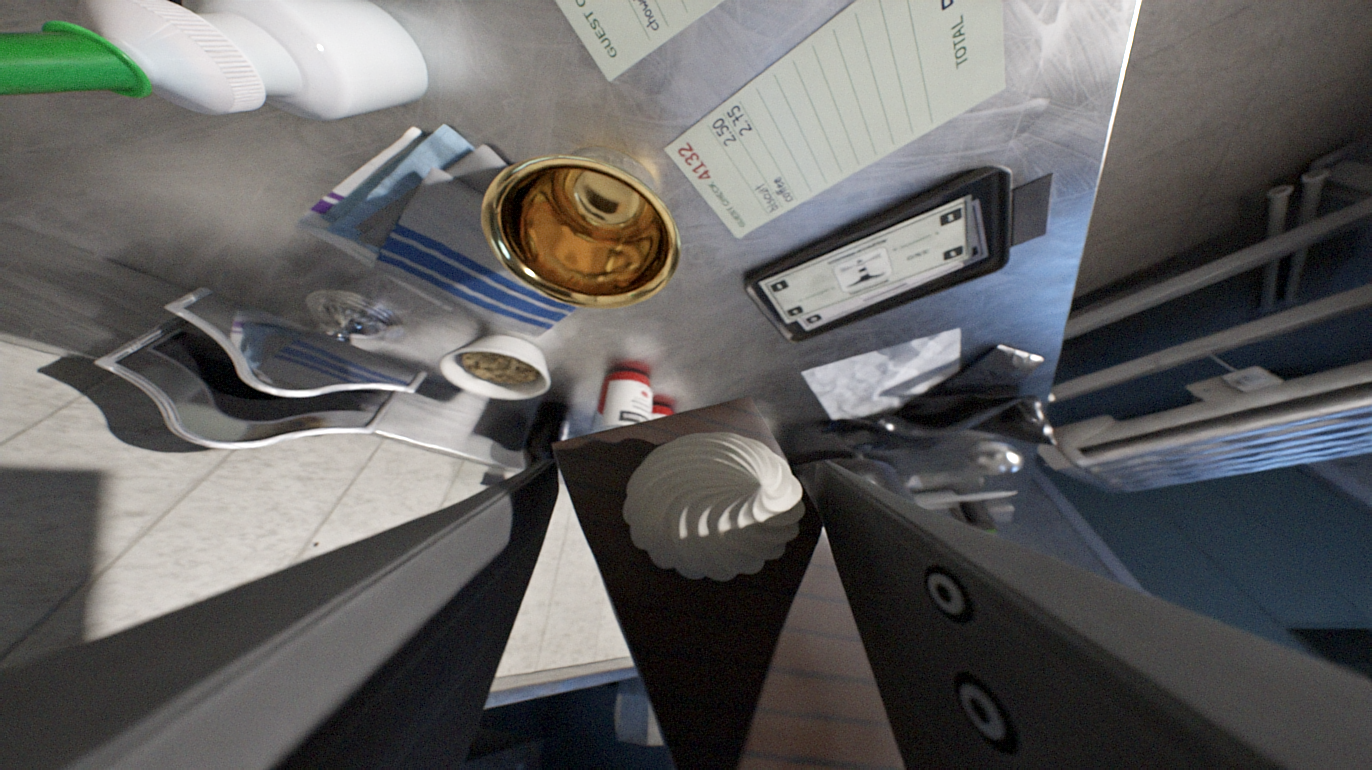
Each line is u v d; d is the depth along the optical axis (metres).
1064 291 0.336
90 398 0.250
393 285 0.307
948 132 0.219
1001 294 0.337
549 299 0.313
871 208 0.260
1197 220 1.115
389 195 0.231
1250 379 0.879
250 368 0.246
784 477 0.070
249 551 0.273
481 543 0.058
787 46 0.183
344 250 0.274
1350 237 1.186
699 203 0.253
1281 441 1.014
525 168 0.145
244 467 0.292
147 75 0.098
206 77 0.106
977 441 0.651
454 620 0.052
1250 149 0.940
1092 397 2.096
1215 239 1.178
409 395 0.405
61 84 0.084
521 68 0.187
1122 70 0.196
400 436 0.378
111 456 0.246
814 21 0.176
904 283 0.316
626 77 0.192
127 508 0.241
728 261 0.296
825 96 0.201
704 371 0.432
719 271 0.304
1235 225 1.135
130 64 0.093
